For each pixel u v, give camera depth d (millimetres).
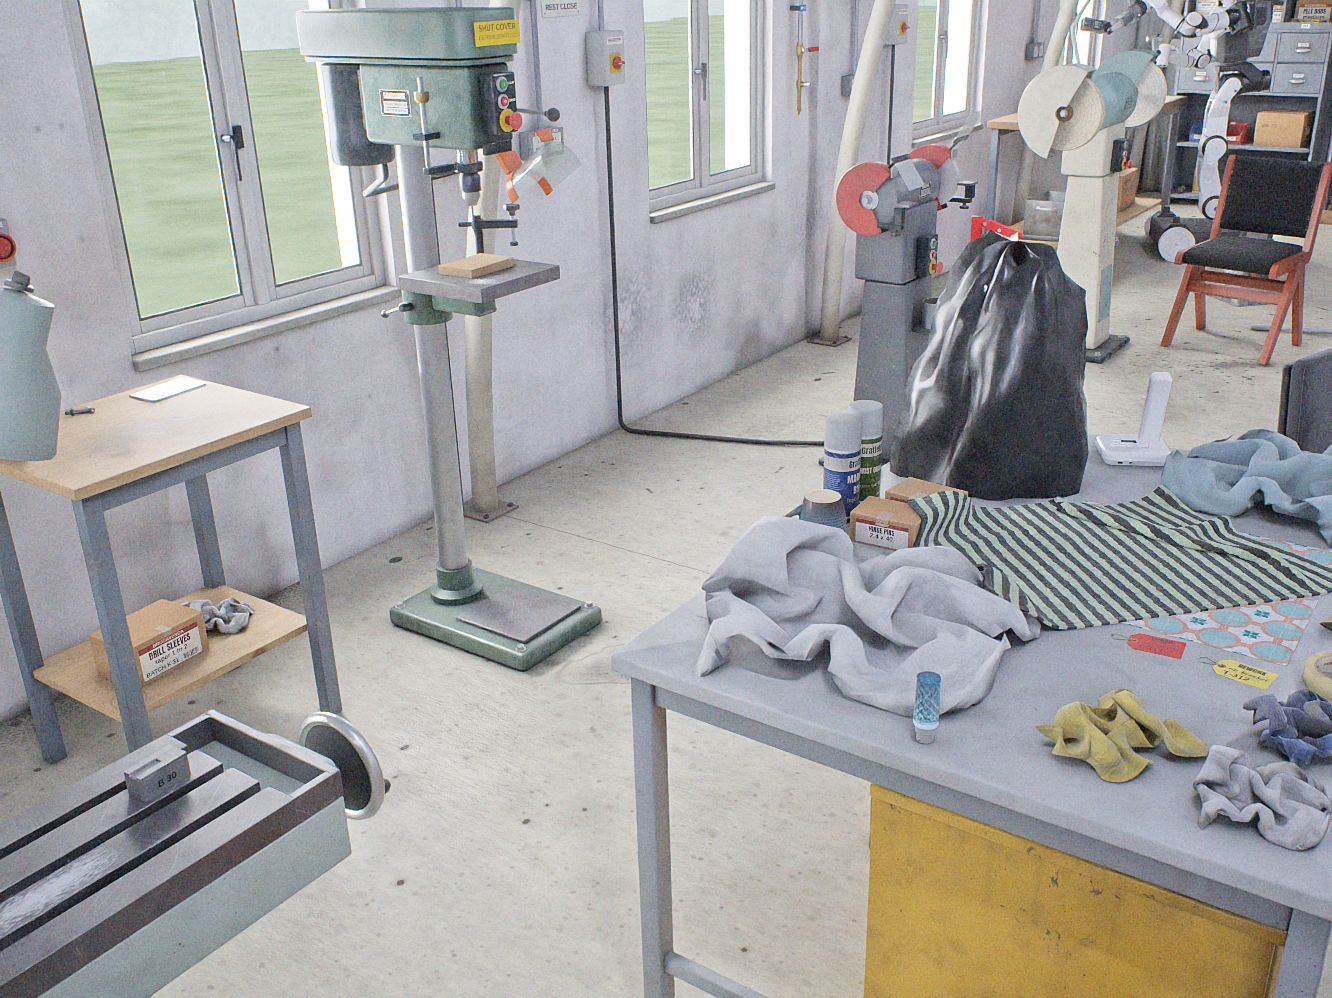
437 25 2825
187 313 3417
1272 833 1440
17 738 3098
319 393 3774
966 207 4473
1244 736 1644
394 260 3907
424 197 3164
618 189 4741
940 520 2201
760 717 1748
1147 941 1597
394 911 2494
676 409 5258
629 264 4894
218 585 3275
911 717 1704
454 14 2799
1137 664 1816
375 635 3533
